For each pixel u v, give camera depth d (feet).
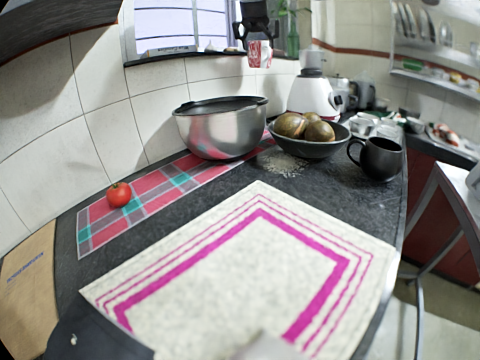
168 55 1.179
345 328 0.403
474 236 0.609
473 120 1.874
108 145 1.113
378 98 3.215
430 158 1.914
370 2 2.289
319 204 0.960
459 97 1.968
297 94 2.100
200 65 1.483
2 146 0.343
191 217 0.917
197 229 0.830
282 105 2.724
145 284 0.556
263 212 0.919
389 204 0.896
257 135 1.305
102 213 0.920
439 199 1.968
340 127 1.480
